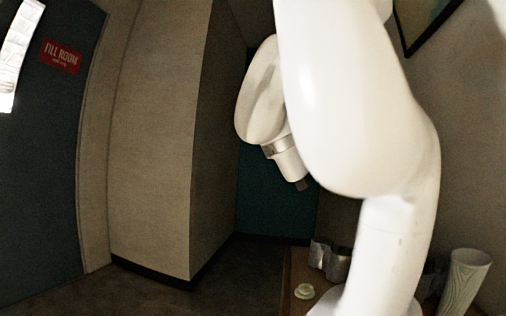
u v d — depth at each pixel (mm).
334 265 345
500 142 155
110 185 1449
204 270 1557
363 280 146
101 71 1271
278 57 244
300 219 2352
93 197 1310
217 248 1899
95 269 1246
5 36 418
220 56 1636
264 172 2456
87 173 1253
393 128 77
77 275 1058
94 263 1247
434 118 378
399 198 145
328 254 385
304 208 2347
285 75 123
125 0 1288
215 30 1458
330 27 88
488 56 150
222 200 1988
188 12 1358
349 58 82
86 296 902
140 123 1397
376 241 144
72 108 1076
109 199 1450
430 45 344
